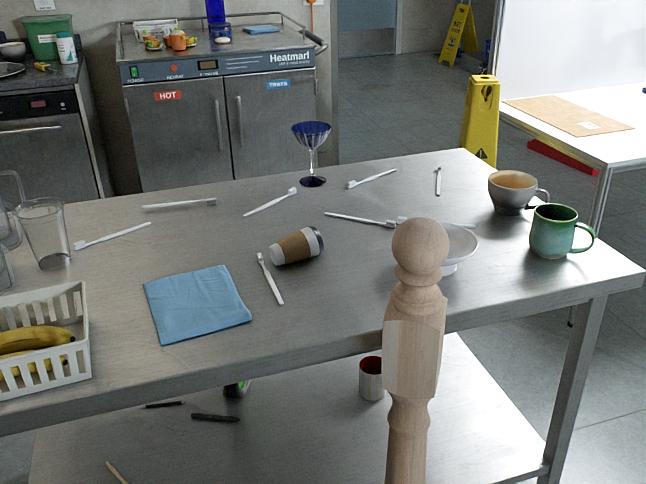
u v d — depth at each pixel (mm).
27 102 2498
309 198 1506
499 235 1316
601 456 1813
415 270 855
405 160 1719
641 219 3159
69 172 2691
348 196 1512
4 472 1807
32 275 1211
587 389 2064
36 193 2690
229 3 3119
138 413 1674
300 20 3273
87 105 2748
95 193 2773
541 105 2577
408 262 847
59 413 906
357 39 6632
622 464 1785
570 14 2579
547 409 1986
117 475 1478
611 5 2626
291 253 1199
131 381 930
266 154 2820
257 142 2778
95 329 1049
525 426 1603
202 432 1608
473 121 2279
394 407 1021
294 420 1639
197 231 1363
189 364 962
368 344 1037
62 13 2905
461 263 1217
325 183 1586
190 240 1326
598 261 1212
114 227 1389
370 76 5969
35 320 1034
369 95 5363
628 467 1775
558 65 2682
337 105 3573
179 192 1555
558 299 1136
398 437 1036
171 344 1008
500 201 1367
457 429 1598
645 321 2391
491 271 1188
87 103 2763
